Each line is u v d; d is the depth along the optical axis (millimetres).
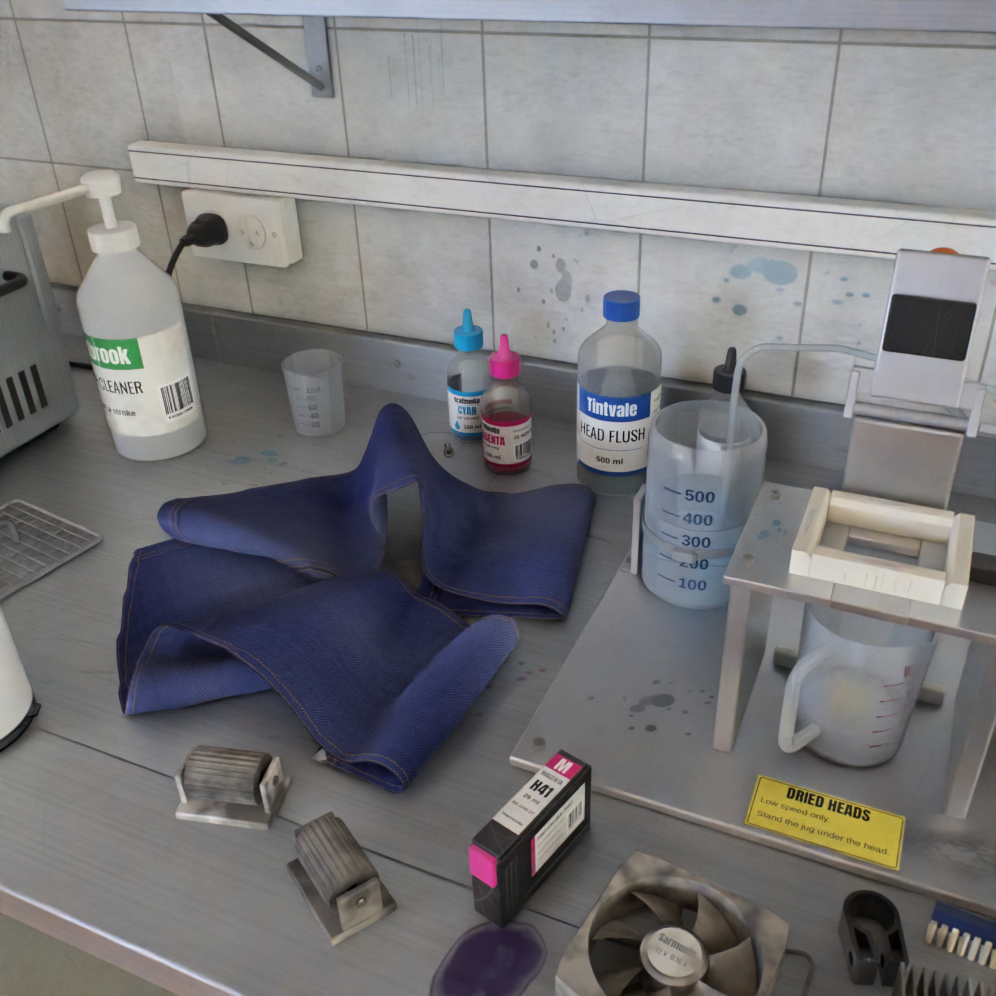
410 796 625
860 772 619
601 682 694
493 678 713
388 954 535
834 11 567
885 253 809
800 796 605
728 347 932
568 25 848
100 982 1002
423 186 951
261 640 686
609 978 508
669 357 961
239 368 1171
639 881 540
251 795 599
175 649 721
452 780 635
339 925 544
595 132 883
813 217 819
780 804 600
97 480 965
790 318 894
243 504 889
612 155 887
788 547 588
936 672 692
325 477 948
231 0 718
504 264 985
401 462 790
